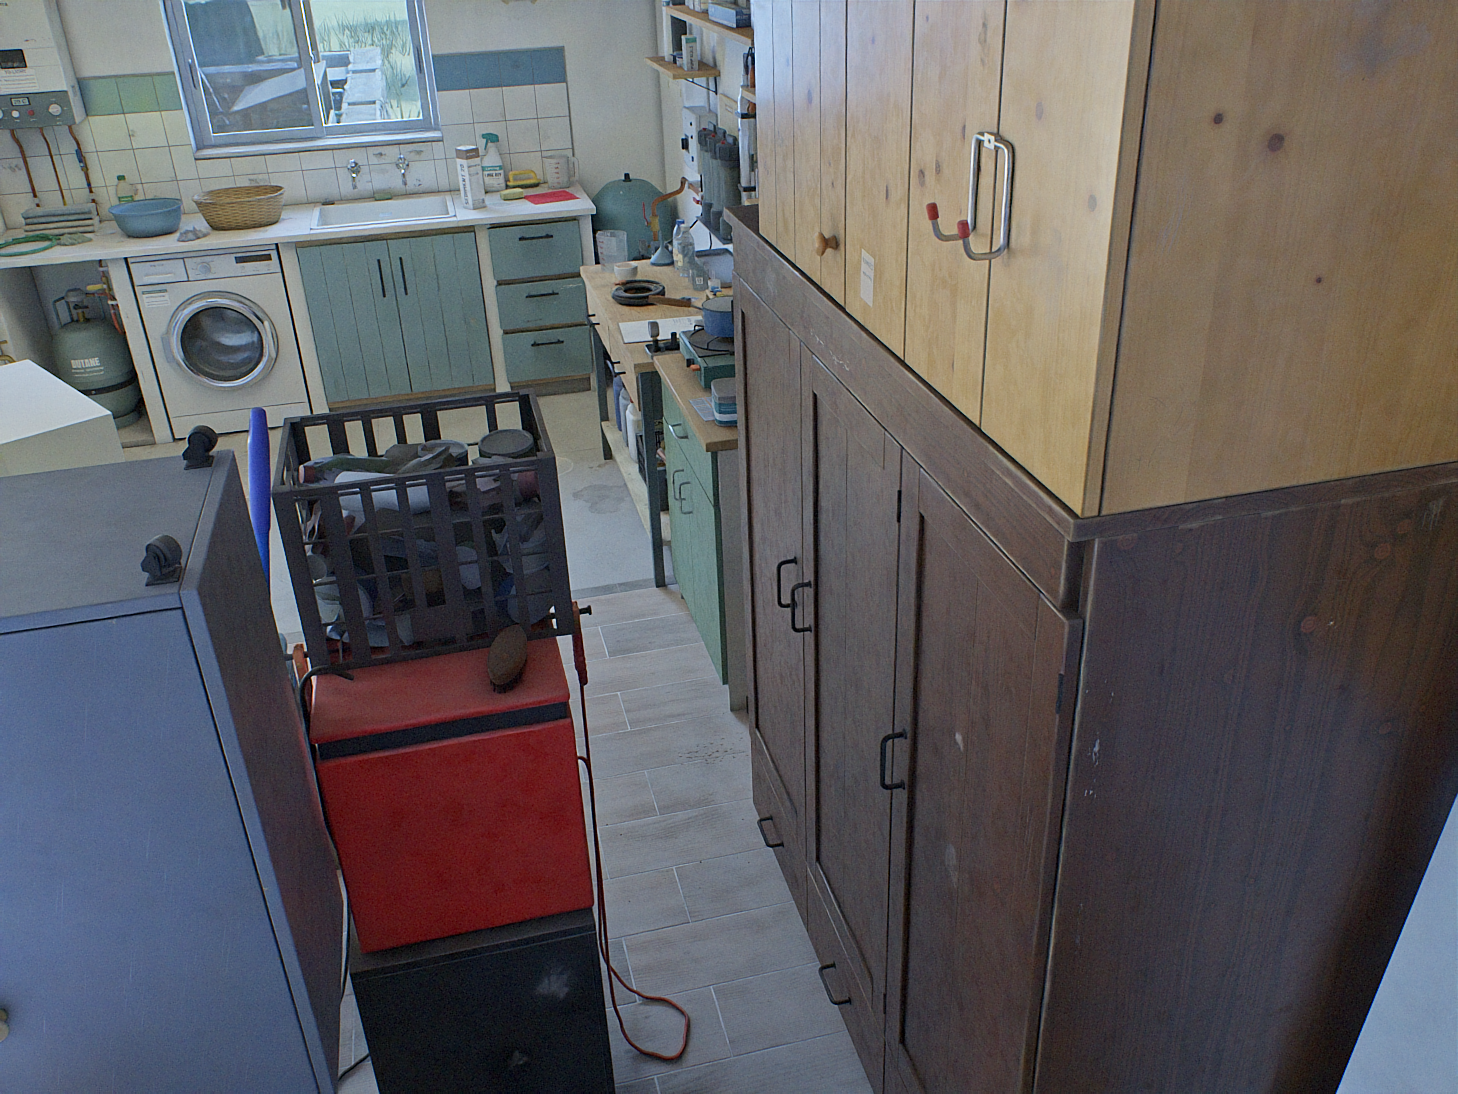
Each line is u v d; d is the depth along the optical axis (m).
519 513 1.867
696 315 4.342
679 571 4.083
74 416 3.848
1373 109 1.117
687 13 4.359
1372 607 1.403
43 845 1.395
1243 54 1.063
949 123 1.406
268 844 1.475
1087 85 1.110
